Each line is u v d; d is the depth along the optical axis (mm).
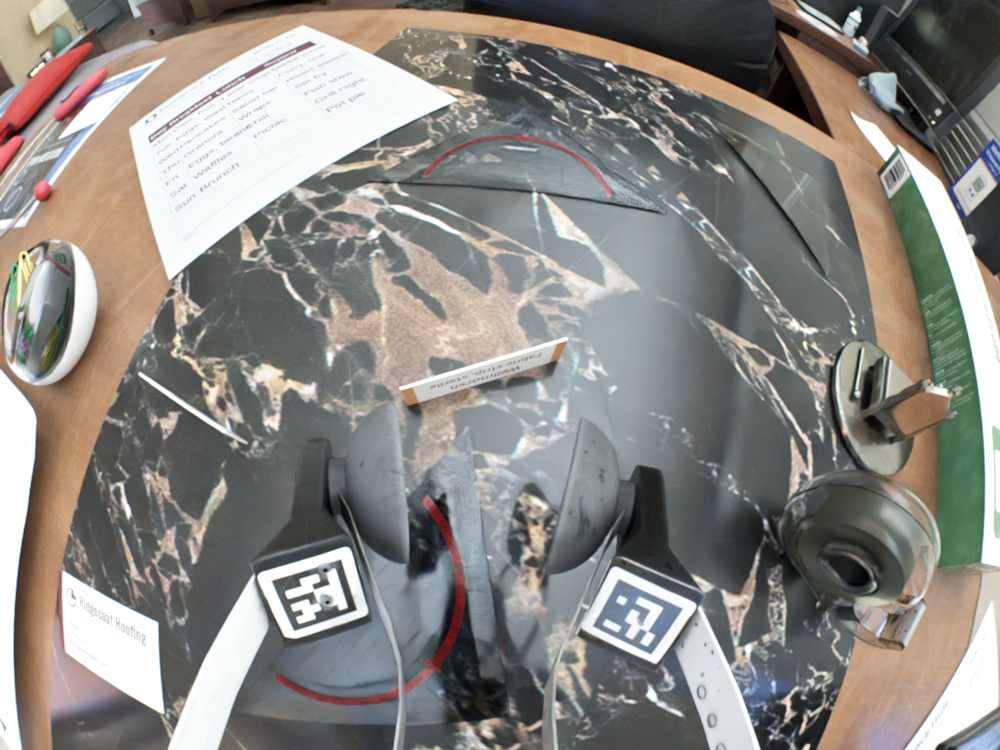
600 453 93
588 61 284
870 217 250
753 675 133
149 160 238
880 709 116
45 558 129
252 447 164
